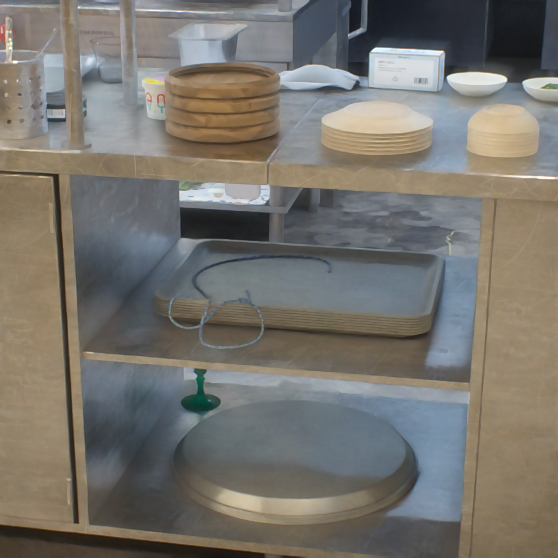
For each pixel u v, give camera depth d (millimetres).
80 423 2161
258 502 2245
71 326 2098
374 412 2630
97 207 2139
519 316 1944
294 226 4138
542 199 1860
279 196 3645
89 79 2448
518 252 1908
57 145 2006
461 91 2314
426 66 2335
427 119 2009
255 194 3697
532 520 2064
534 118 1956
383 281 2330
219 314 2192
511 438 2019
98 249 2161
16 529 2464
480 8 5746
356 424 2496
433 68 2333
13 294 2085
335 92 2347
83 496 2213
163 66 3525
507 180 1860
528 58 6640
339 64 4210
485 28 5776
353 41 5908
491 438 2026
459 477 2385
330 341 2158
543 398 1985
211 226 4138
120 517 2255
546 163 1912
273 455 2382
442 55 2343
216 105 1981
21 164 1997
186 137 2017
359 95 2324
